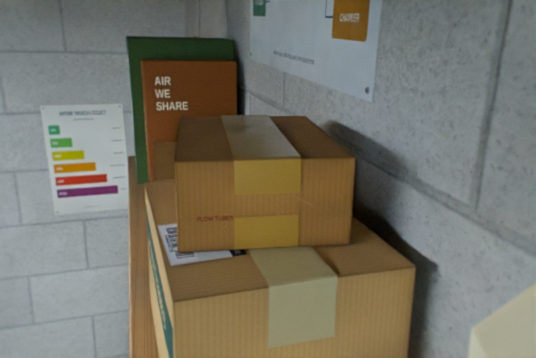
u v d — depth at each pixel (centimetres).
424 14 35.7
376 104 43.2
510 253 29.1
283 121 48.6
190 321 31.0
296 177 35.5
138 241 70.7
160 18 172.7
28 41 164.5
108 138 179.6
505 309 15.9
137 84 89.8
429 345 37.9
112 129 179.0
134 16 170.4
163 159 68.1
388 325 35.9
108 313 199.7
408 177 38.9
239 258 35.6
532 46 26.7
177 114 89.2
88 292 194.9
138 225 76.2
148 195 48.2
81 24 167.0
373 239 39.2
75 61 169.7
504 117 28.8
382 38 41.6
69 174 179.7
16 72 166.2
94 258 191.6
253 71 84.8
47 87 169.8
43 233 183.7
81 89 172.7
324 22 52.7
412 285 35.5
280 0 66.9
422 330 38.7
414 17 36.9
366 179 45.9
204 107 90.0
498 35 28.9
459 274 33.7
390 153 41.3
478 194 31.3
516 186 28.3
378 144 43.2
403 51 38.6
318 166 35.6
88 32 168.2
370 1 42.7
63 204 182.3
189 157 35.2
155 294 44.6
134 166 106.6
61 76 169.9
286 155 35.6
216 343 32.0
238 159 34.6
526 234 27.9
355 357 35.8
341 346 35.1
